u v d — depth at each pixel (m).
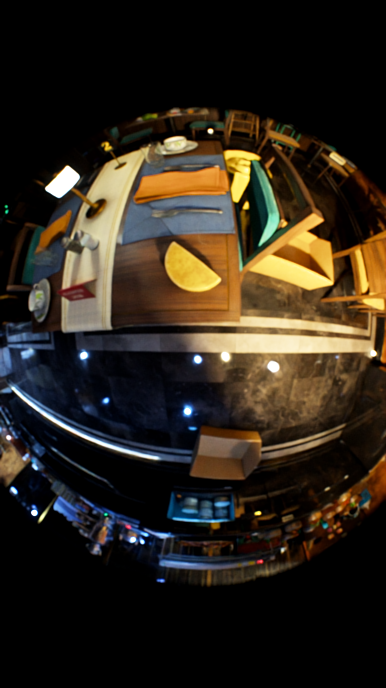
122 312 0.318
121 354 1.139
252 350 1.074
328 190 0.540
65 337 1.148
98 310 0.318
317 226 0.778
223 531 0.500
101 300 0.313
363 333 0.954
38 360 1.262
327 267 0.676
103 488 0.792
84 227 0.264
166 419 1.245
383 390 0.642
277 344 1.053
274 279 0.953
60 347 1.178
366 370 1.012
